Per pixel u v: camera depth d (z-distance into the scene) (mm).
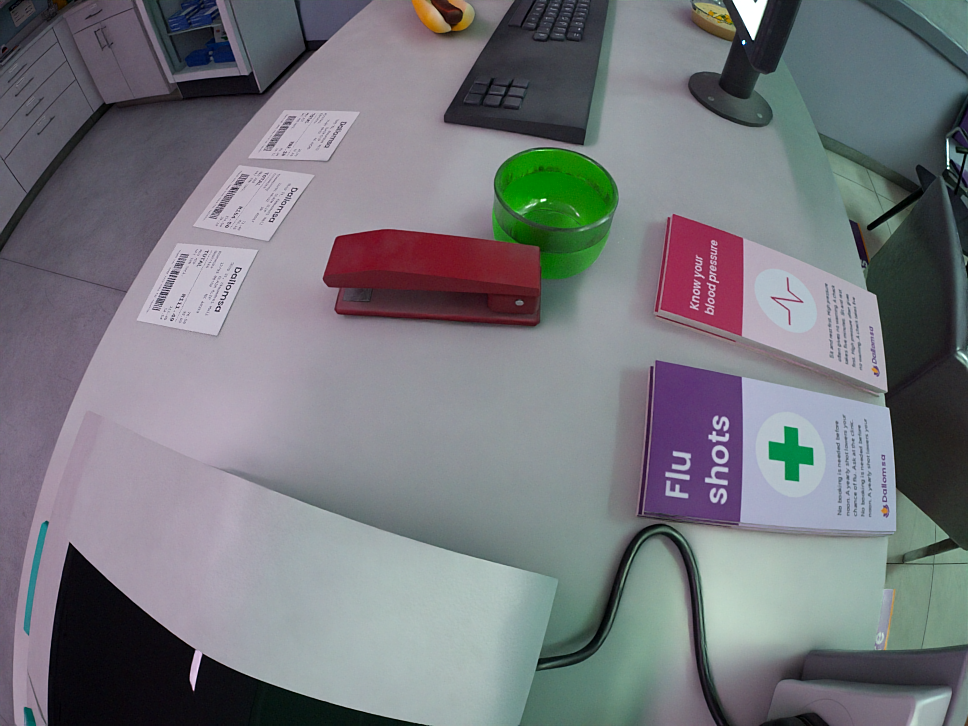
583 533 257
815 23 1326
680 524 258
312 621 105
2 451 1152
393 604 113
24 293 1489
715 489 253
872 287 1032
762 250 334
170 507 117
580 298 327
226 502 114
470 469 275
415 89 446
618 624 233
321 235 354
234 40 1615
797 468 256
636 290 330
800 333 300
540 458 277
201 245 353
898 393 686
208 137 1853
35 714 85
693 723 202
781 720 142
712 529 255
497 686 113
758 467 258
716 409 275
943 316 599
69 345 1360
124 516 118
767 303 311
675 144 409
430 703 105
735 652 220
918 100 1326
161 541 112
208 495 116
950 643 819
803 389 295
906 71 1243
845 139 1767
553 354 308
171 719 84
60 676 91
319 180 383
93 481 128
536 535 257
